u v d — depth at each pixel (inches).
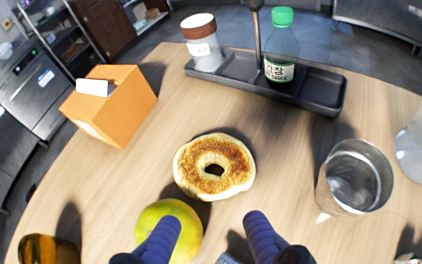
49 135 62.35
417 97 9.63
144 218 7.03
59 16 63.13
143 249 2.56
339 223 7.34
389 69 48.23
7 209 48.75
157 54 19.01
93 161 12.58
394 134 8.84
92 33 68.30
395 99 10.08
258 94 12.54
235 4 96.19
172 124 12.86
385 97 10.37
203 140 10.13
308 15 75.50
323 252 6.83
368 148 6.29
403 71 46.47
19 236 9.86
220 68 14.13
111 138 11.30
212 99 13.38
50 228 10.00
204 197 8.66
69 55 64.76
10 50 42.59
